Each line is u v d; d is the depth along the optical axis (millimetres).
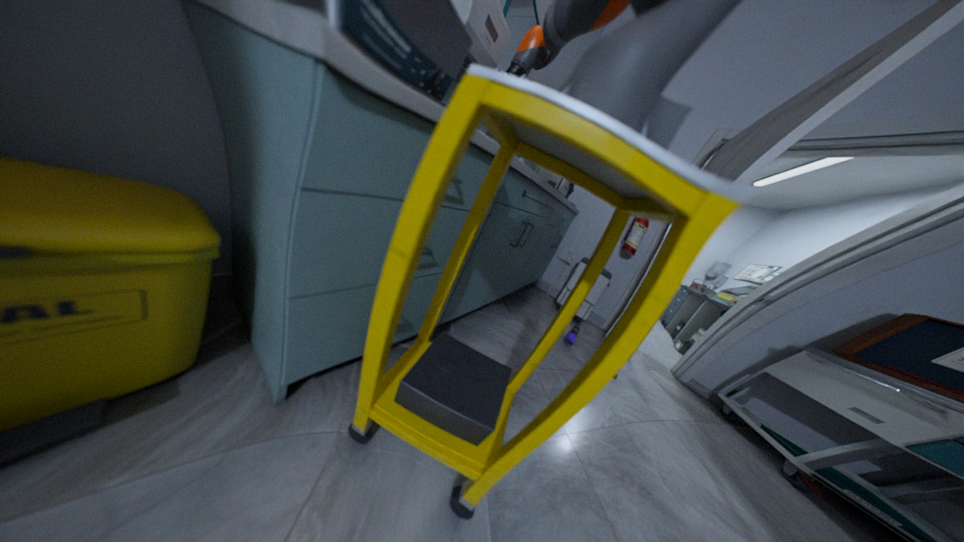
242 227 573
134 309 414
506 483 588
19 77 456
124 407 483
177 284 421
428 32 371
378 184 467
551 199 1442
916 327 1360
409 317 848
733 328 1637
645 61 286
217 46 447
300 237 364
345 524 426
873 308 1430
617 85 294
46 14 448
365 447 523
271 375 518
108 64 477
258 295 533
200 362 552
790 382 1425
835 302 1464
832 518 1232
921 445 1141
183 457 444
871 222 2632
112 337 423
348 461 487
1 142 472
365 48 313
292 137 331
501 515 524
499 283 1472
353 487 459
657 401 1357
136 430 463
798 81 1487
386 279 348
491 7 772
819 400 1328
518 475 622
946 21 854
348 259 498
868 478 1530
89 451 443
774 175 2765
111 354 437
